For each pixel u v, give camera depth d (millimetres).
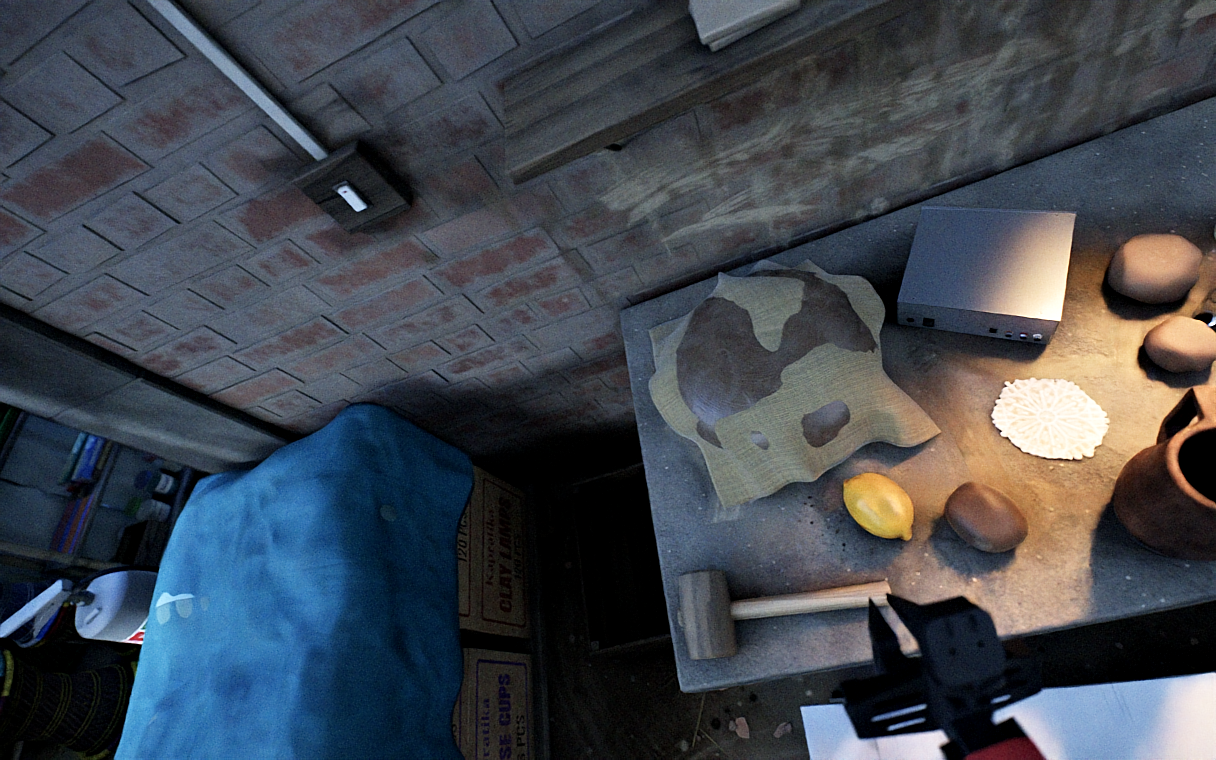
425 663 1102
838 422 806
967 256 867
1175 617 1190
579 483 1653
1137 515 625
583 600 1478
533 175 666
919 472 809
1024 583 702
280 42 696
